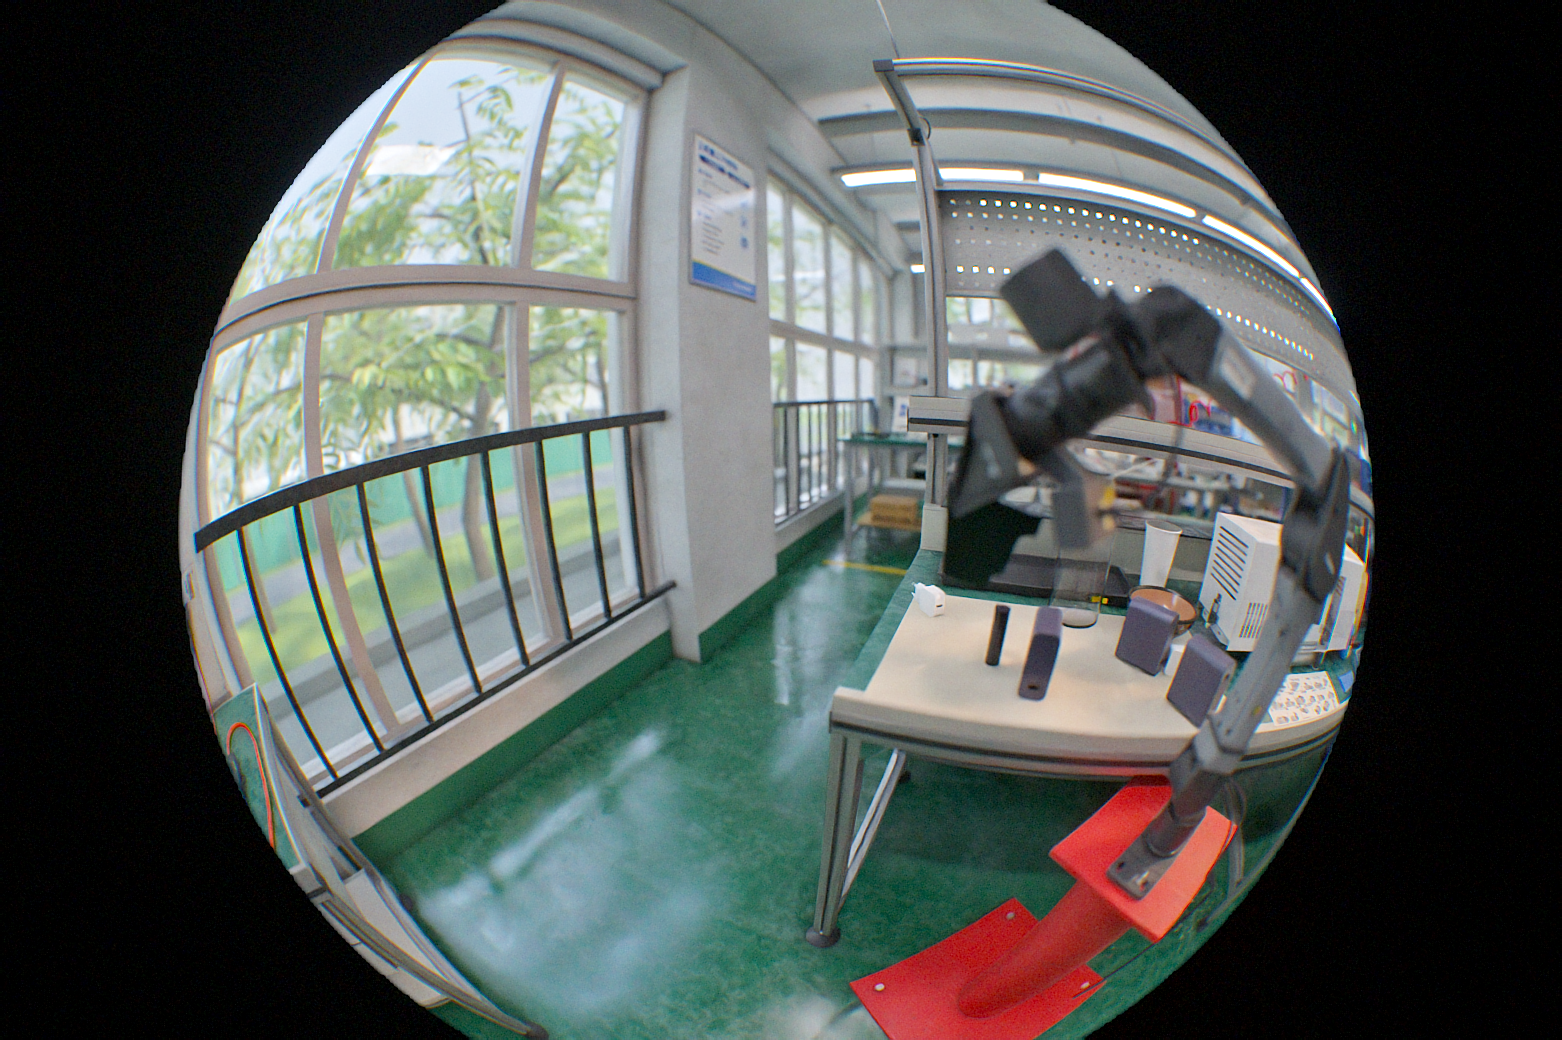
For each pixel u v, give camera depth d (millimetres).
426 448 899
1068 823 976
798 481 3044
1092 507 278
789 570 3105
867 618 2415
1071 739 416
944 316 910
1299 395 2984
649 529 1942
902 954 688
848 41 1312
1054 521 298
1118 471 2279
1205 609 532
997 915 731
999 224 831
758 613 2490
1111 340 240
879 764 1385
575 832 1062
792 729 1589
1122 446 616
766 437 2362
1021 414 310
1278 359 512
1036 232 796
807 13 1051
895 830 1102
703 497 1923
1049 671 463
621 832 1091
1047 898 740
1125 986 276
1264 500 3699
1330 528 130
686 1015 522
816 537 3587
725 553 2130
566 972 579
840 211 3369
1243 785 727
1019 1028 334
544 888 834
